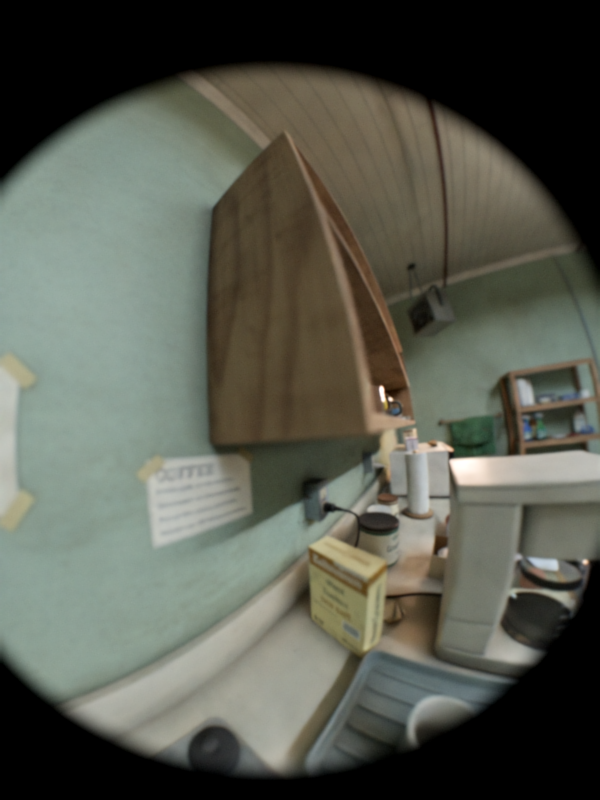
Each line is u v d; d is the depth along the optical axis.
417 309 1.669
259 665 0.231
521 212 0.694
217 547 0.291
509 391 1.408
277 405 0.211
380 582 0.251
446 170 0.661
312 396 0.180
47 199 0.123
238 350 0.261
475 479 0.202
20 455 0.130
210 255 0.341
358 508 0.764
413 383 2.211
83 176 0.150
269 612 0.323
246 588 0.318
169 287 0.280
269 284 0.221
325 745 0.090
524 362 1.324
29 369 0.142
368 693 0.152
